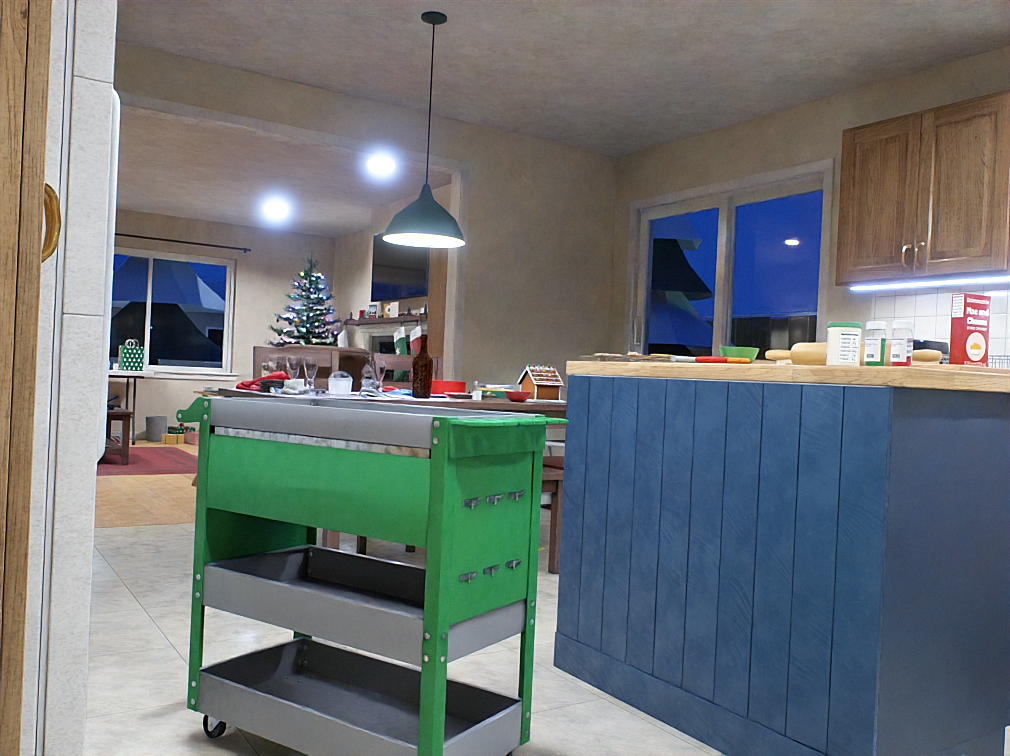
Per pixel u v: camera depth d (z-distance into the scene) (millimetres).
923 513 1780
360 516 1689
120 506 5026
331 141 4919
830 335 1873
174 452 8068
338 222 9348
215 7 3845
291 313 10183
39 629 1447
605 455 2420
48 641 1456
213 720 1968
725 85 4541
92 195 1470
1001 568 1957
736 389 2031
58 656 1462
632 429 2330
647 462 2276
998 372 1916
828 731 1792
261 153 6458
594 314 6021
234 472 1893
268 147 6270
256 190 7835
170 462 7262
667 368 2243
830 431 1813
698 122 5202
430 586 1587
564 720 2176
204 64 4535
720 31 3853
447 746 1624
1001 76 3884
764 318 11286
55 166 1438
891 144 3966
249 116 4672
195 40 4250
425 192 3814
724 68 4299
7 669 751
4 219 718
